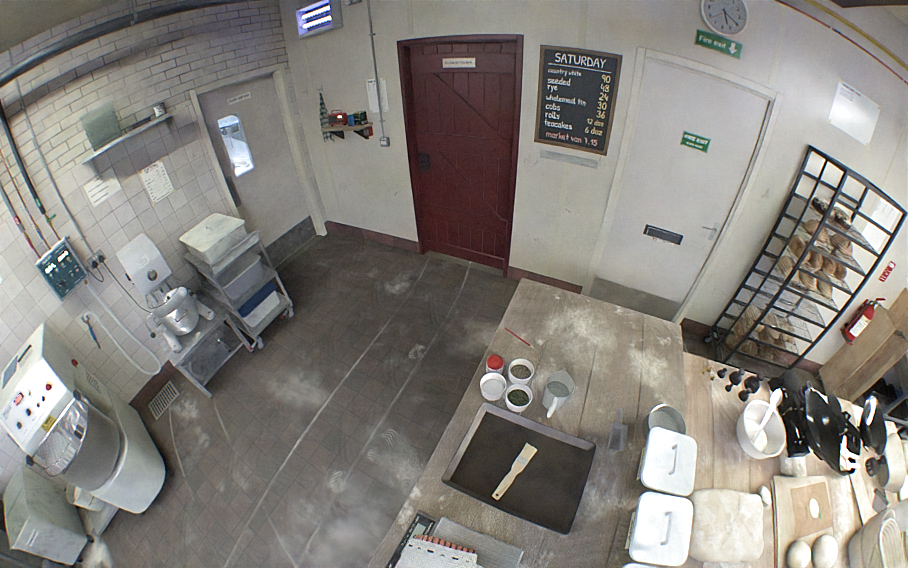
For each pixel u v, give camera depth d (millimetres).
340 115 2362
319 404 1963
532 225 2418
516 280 2869
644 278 2244
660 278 2168
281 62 2205
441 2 1527
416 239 3121
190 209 1957
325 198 3349
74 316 1137
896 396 890
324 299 2758
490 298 2704
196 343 1735
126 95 1107
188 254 1965
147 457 1227
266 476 1540
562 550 620
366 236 3453
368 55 1990
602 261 2346
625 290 2402
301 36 1927
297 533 1299
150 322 1800
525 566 598
